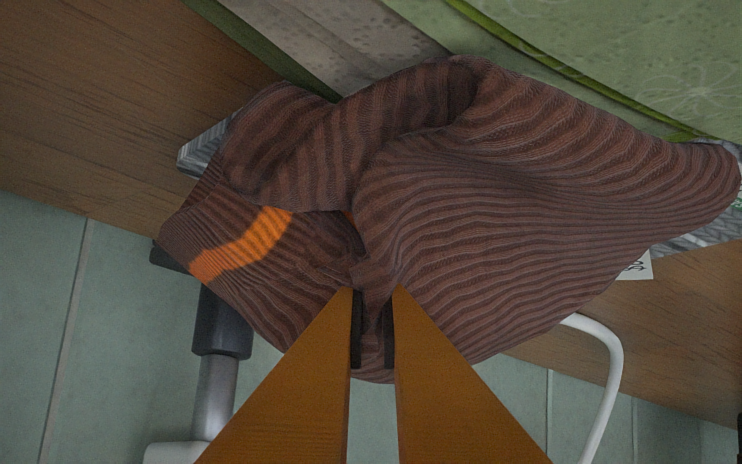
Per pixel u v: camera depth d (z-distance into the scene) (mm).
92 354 321
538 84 152
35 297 310
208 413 309
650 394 553
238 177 187
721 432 683
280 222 193
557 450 520
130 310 335
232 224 190
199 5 173
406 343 159
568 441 530
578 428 541
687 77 153
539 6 138
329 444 118
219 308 318
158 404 337
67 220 324
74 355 317
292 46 170
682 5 134
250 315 208
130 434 326
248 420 126
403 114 173
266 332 208
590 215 190
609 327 404
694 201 184
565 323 378
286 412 129
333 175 185
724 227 265
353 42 162
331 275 191
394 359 170
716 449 671
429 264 205
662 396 557
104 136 246
